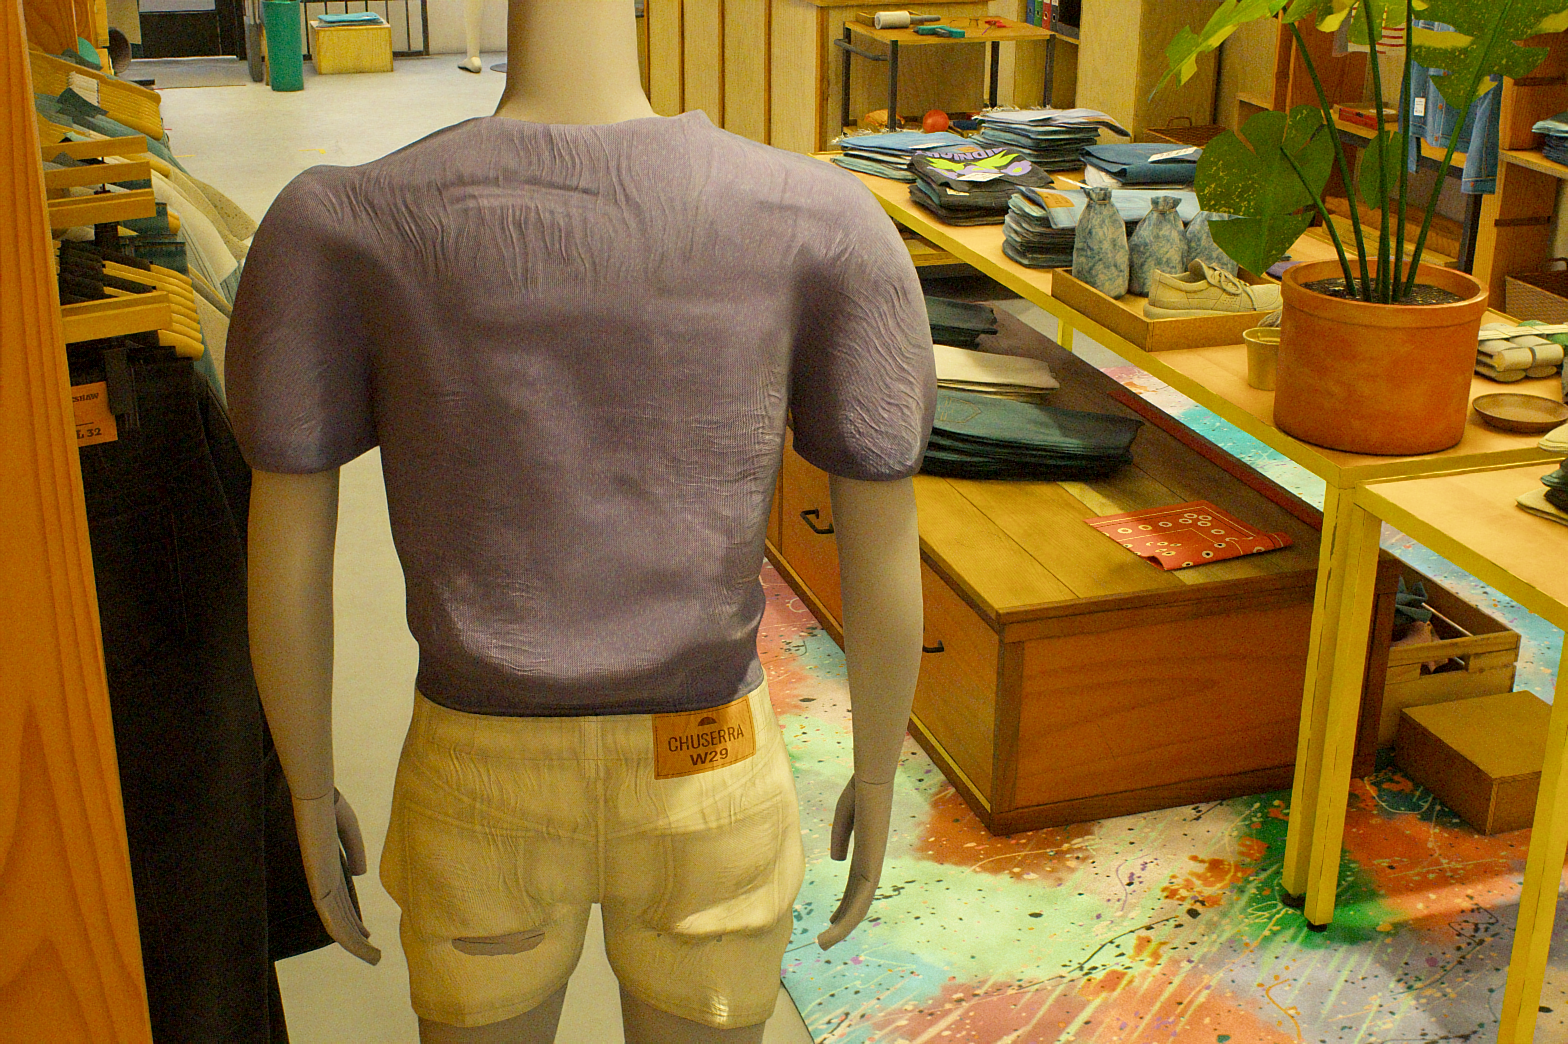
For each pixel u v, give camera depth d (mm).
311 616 1490
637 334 1374
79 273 1829
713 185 1364
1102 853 3348
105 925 1555
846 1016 2912
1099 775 3422
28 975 1550
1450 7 2965
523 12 1338
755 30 7311
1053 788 3402
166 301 1652
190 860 1769
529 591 1432
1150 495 3741
